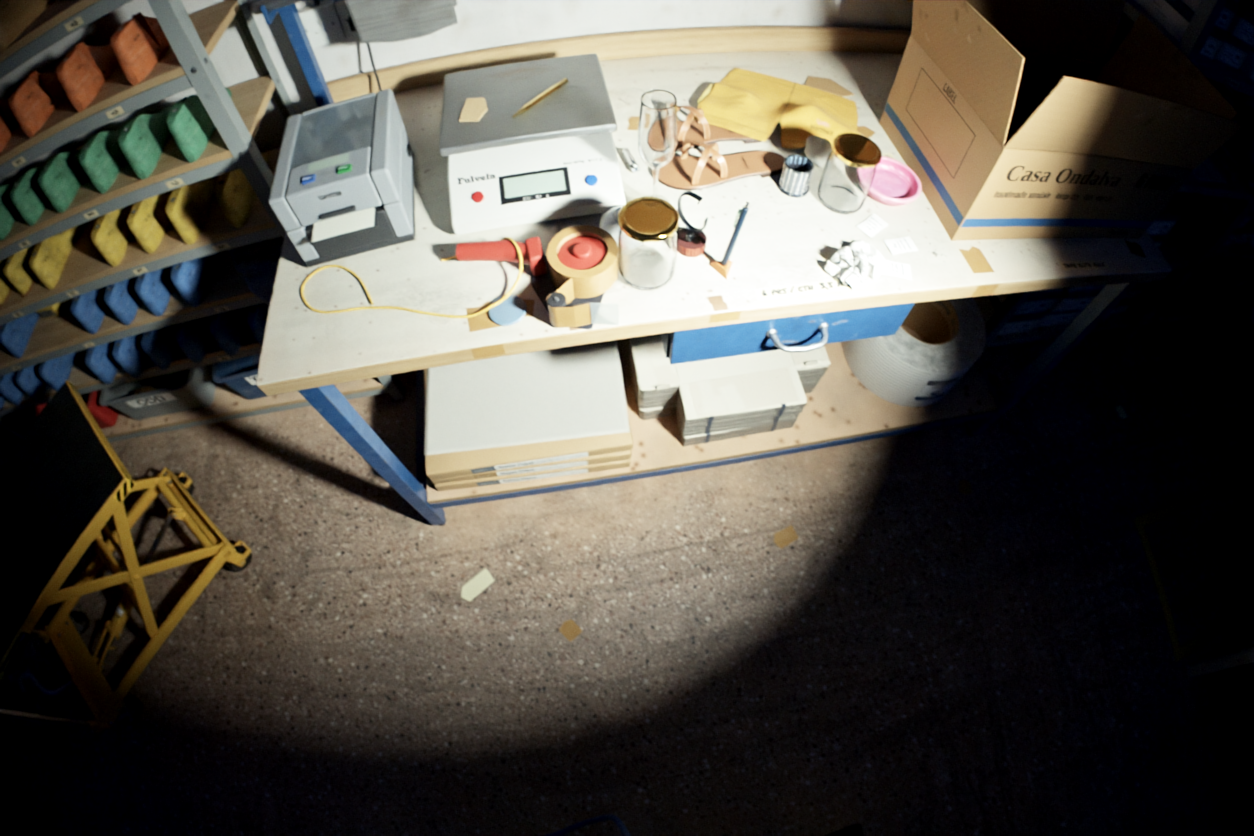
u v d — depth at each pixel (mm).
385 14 896
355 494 1698
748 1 1125
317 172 809
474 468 1377
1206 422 1724
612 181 936
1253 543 1478
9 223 901
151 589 1550
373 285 909
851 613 1509
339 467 1738
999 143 750
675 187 985
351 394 1764
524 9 1084
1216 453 1660
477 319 871
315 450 1766
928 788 1277
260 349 1478
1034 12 836
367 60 1113
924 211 968
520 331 859
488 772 1346
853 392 1592
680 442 1536
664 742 1377
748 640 1489
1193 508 1570
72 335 1256
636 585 1566
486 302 885
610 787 1328
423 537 1636
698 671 1458
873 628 1486
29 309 1097
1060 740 1289
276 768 1328
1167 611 1418
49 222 912
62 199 889
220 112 853
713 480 1698
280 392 861
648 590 1559
